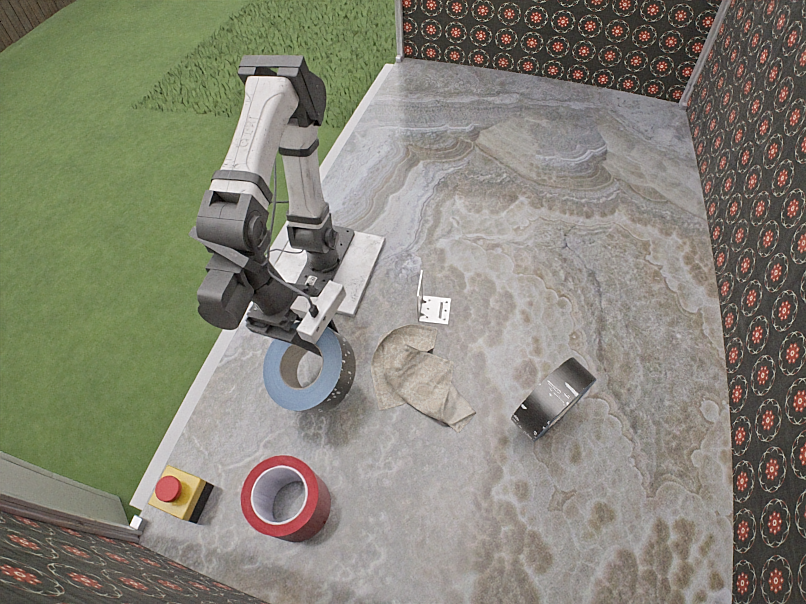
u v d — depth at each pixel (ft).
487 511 2.228
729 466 2.275
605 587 1.982
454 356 2.749
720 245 3.048
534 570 2.052
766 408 2.102
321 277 3.030
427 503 2.262
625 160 3.774
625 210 3.424
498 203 3.492
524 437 2.446
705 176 3.522
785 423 1.914
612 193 3.536
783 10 2.463
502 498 2.262
